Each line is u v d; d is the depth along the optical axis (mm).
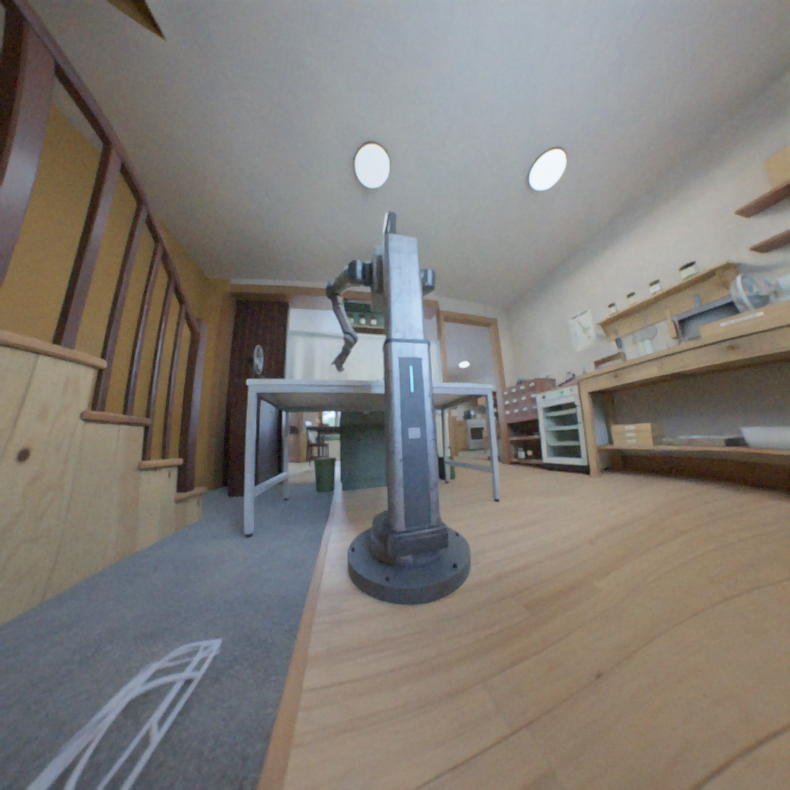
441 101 1153
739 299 1122
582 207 1764
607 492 1293
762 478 1134
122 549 726
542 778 224
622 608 432
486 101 1139
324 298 2849
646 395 1664
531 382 2666
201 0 826
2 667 405
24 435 507
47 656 403
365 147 1375
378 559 731
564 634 403
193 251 2043
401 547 659
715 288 1251
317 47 923
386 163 1472
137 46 918
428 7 840
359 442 2141
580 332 2307
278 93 1064
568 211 1825
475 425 6740
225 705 307
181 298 1095
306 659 404
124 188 1335
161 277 1724
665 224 1461
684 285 1338
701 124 1249
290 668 380
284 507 1562
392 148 1422
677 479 1320
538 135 1284
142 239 1492
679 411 1435
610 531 812
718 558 556
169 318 1865
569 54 964
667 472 1497
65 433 572
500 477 2243
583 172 1475
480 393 1510
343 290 1160
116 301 724
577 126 1213
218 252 2124
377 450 2173
